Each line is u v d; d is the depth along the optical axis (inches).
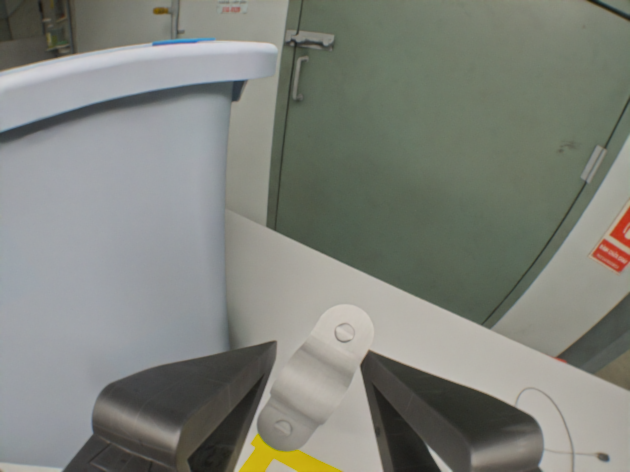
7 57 34.42
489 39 16.01
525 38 14.35
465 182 24.08
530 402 11.78
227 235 19.88
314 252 19.89
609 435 9.14
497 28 15.12
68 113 2.30
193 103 3.54
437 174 25.15
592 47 11.57
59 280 3.32
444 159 24.01
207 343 7.80
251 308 15.45
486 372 13.56
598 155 15.41
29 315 3.06
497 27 15.07
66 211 2.95
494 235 25.09
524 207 21.95
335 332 4.04
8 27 55.66
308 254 19.64
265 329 14.54
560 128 16.55
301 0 20.97
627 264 17.28
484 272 27.74
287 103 28.56
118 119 2.87
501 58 16.39
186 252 5.23
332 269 18.85
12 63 36.27
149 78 2.72
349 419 11.20
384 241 32.36
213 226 5.46
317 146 29.85
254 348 3.62
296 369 3.46
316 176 32.04
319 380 3.39
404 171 26.72
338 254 36.85
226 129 4.57
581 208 18.50
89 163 2.89
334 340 4.07
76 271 3.52
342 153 28.93
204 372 2.39
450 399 2.12
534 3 12.31
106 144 2.94
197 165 4.28
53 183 2.60
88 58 2.07
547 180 19.44
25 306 2.94
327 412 3.19
